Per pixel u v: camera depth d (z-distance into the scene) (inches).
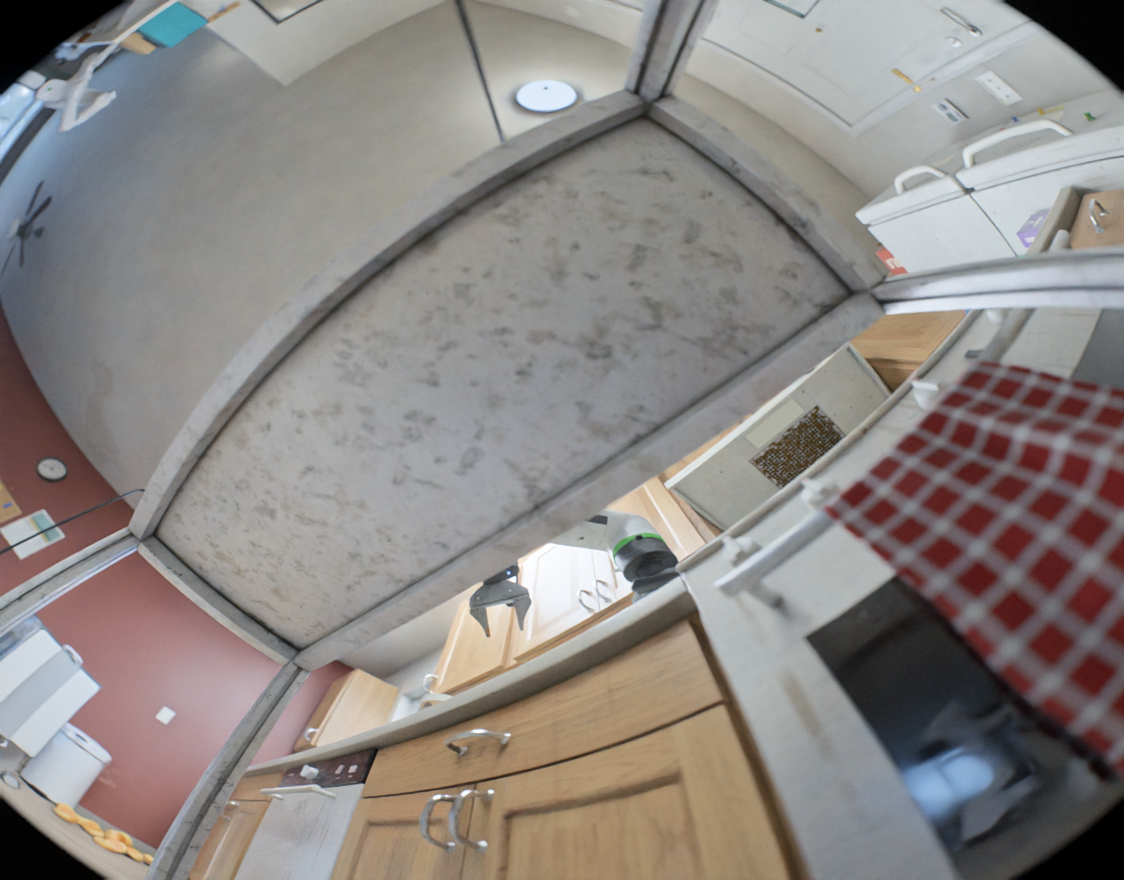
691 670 14.35
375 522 19.46
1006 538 5.78
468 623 64.11
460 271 15.99
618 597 42.11
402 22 44.19
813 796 5.13
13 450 54.79
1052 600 3.95
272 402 17.61
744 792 7.45
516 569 32.19
